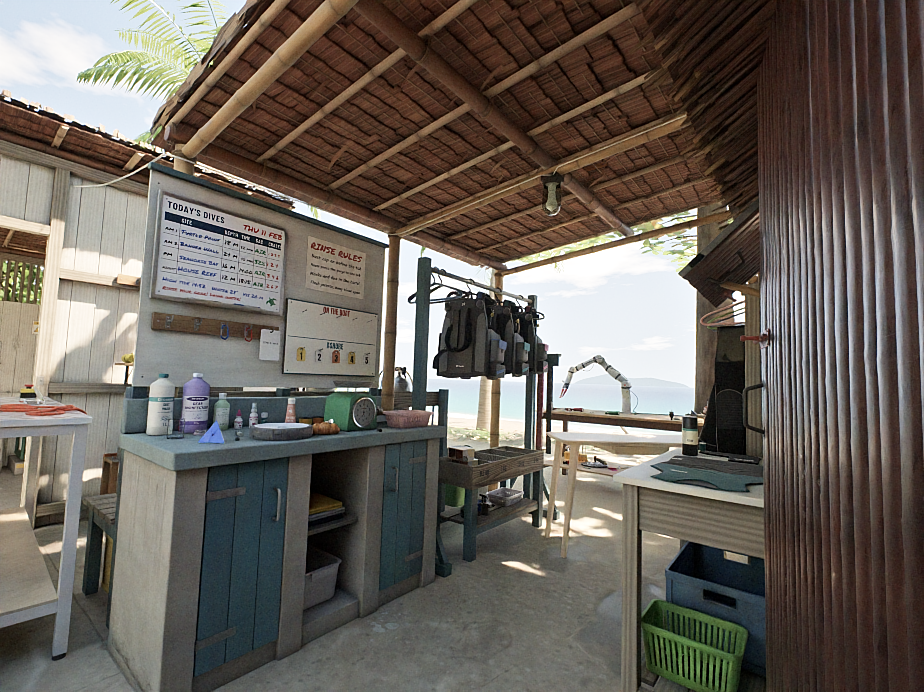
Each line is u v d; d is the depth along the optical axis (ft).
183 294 6.198
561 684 5.202
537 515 10.806
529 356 11.266
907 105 1.269
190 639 4.676
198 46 33.005
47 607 5.265
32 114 8.995
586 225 11.043
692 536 4.346
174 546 4.574
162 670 4.471
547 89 6.172
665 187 9.152
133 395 5.785
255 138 6.968
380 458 6.790
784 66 2.706
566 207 9.939
